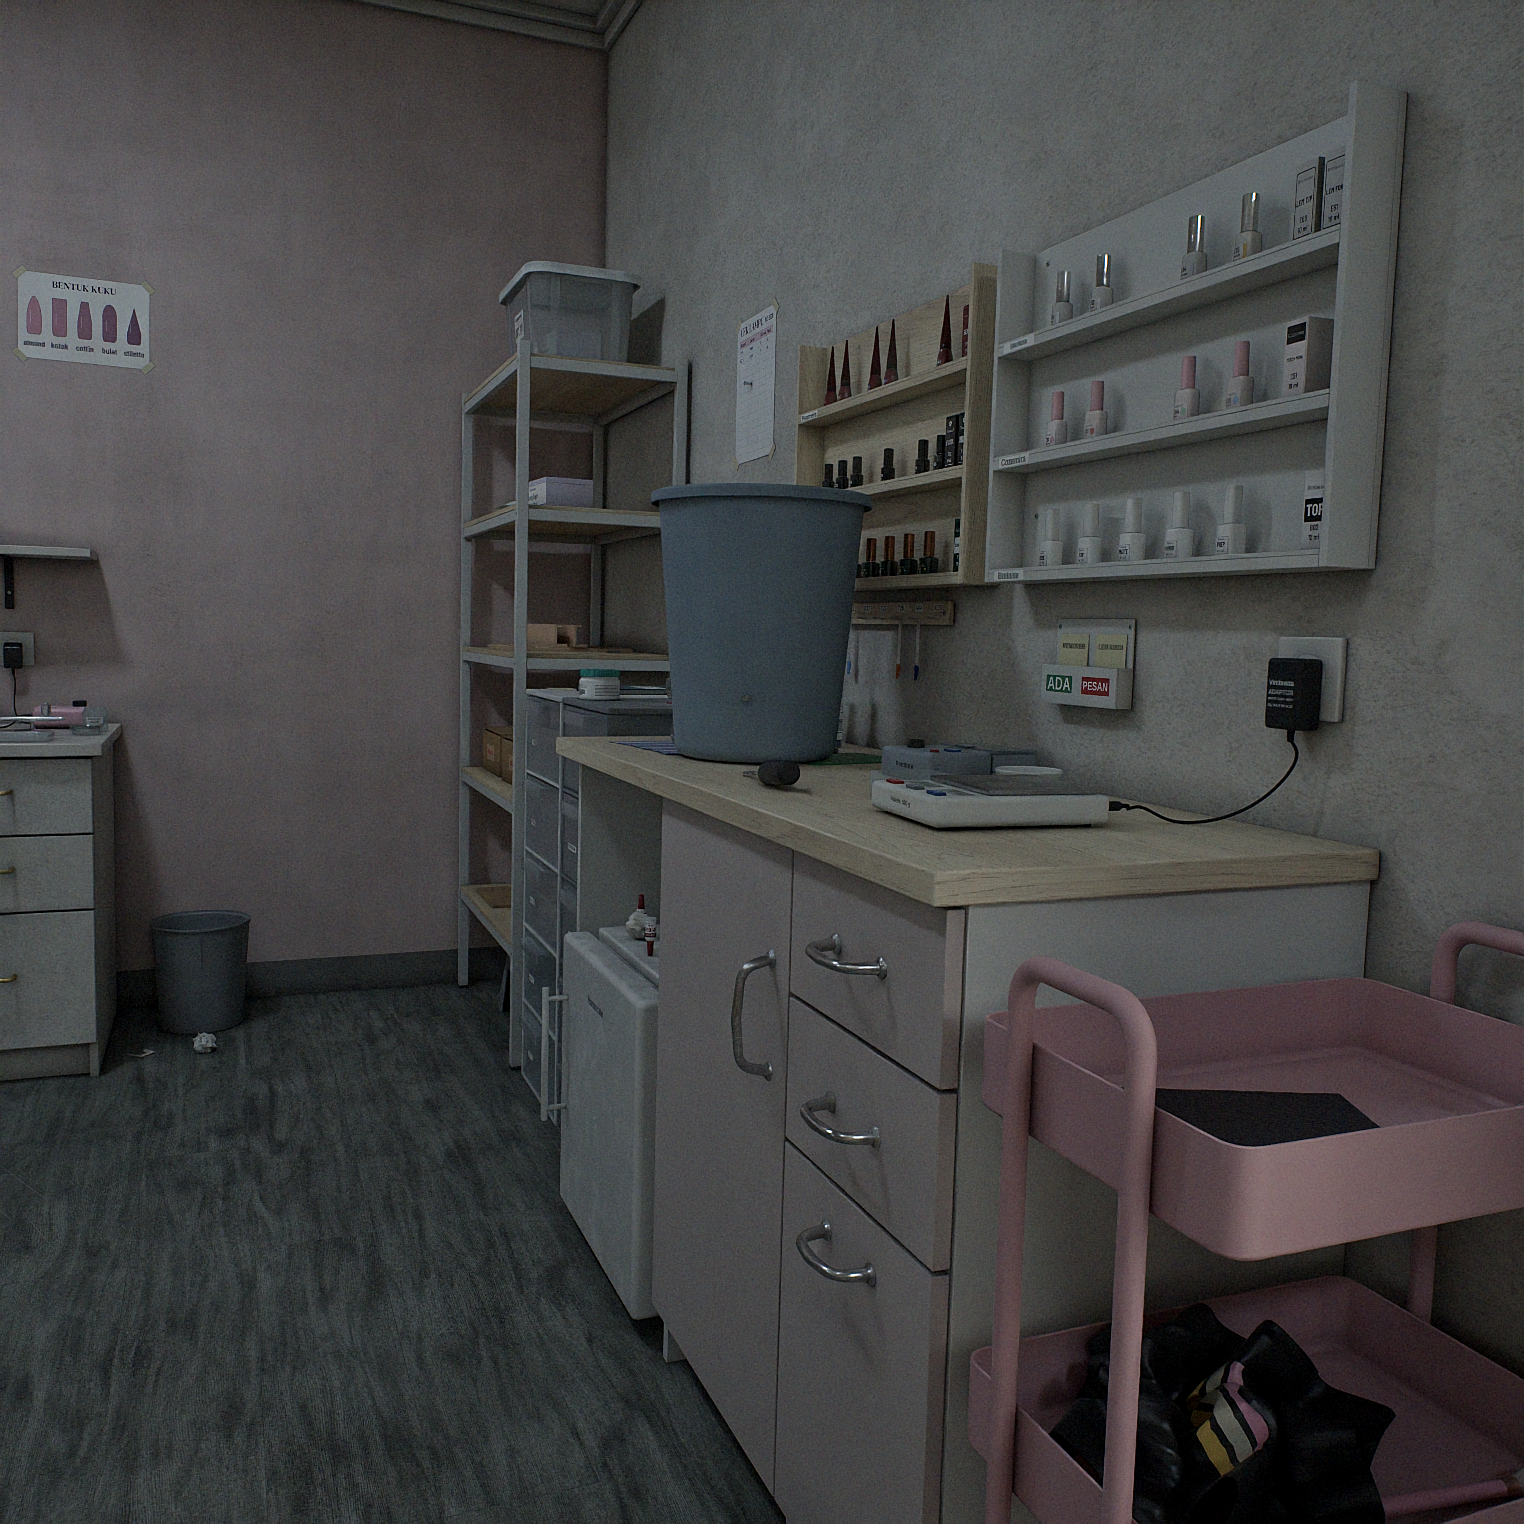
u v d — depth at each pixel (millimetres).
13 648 3247
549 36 3634
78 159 3252
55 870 2859
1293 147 1332
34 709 3061
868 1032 1220
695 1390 1791
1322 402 1232
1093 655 1655
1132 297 1488
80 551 3155
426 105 3548
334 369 3521
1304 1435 1000
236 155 3384
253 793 3542
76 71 3233
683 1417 1729
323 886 3633
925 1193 1123
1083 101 1674
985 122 1888
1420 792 1209
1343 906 1250
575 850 2548
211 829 3510
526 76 3640
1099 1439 1027
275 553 3507
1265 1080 1135
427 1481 1585
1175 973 1180
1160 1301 1209
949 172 1983
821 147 2404
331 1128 2680
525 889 2990
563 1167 2261
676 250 3174
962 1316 1127
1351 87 1198
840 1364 1282
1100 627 1641
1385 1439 1104
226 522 3455
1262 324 1374
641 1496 1569
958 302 1940
